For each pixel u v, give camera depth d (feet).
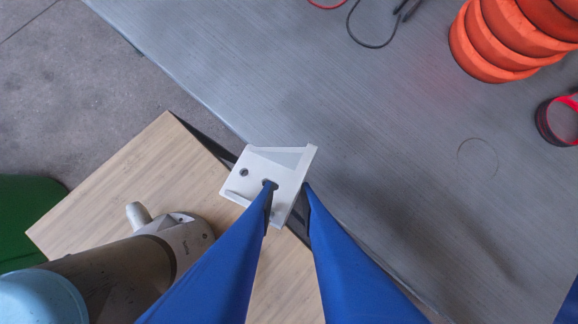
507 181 0.848
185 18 0.858
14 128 3.530
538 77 0.939
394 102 0.867
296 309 0.993
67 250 0.961
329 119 0.834
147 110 3.742
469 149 0.858
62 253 0.958
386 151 0.830
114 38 3.910
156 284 0.625
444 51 0.923
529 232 0.821
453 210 0.812
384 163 0.822
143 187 1.029
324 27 0.898
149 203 1.020
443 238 0.792
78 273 0.444
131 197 1.018
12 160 3.448
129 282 0.519
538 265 0.802
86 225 0.984
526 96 0.918
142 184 1.031
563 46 0.666
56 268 0.432
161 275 0.652
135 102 3.749
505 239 0.809
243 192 0.478
